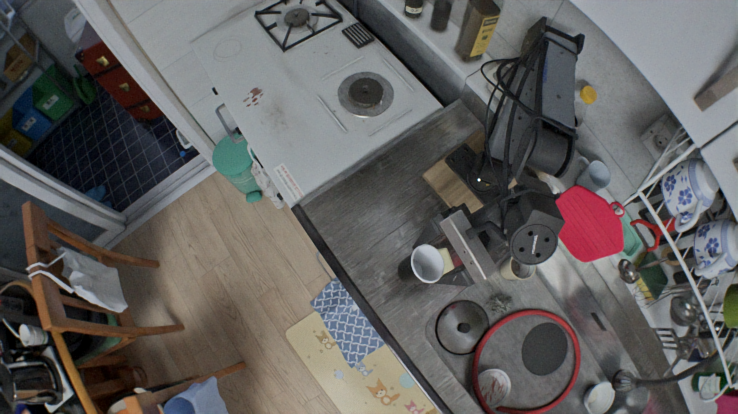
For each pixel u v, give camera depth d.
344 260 0.783
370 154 0.888
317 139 0.902
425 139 0.879
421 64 0.974
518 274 0.945
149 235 1.648
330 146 0.895
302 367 1.459
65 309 0.867
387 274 0.773
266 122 0.919
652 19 0.210
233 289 1.570
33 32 1.411
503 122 0.632
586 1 0.265
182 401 0.813
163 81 1.094
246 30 1.033
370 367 1.449
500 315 0.917
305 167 0.877
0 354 0.657
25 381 0.580
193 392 0.754
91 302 0.839
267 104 0.938
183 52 1.046
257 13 1.031
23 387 0.561
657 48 0.223
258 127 0.915
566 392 0.817
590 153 0.723
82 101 1.947
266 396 1.409
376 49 0.999
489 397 0.836
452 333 0.899
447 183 0.825
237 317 1.528
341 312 1.515
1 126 1.625
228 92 0.953
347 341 1.482
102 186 1.720
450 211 0.526
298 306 1.550
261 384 1.428
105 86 1.415
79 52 1.156
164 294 1.552
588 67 0.593
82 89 1.824
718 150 0.206
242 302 1.551
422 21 0.877
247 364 1.457
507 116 0.623
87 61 1.220
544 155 0.404
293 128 0.913
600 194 0.720
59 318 0.678
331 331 1.495
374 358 1.462
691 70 0.199
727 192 0.211
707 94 0.188
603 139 0.662
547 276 0.903
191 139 1.484
